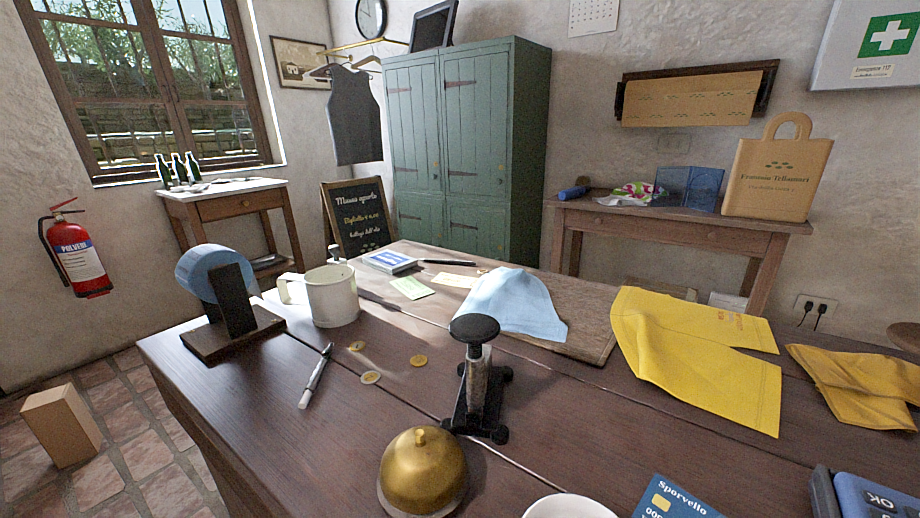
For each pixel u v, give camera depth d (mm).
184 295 2302
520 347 497
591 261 2132
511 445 347
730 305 1626
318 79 2735
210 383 444
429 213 2188
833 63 1220
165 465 1361
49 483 1302
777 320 1683
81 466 1366
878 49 1152
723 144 1580
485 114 1740
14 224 1666
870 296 1464
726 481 306
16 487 1287
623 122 1654
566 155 2005
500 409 388
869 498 248
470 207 1988
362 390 425
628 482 308
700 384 414
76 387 1792
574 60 1818
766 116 1466
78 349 1937
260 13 2326
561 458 332
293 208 2794
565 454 336
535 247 2236
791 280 1600
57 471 1347
